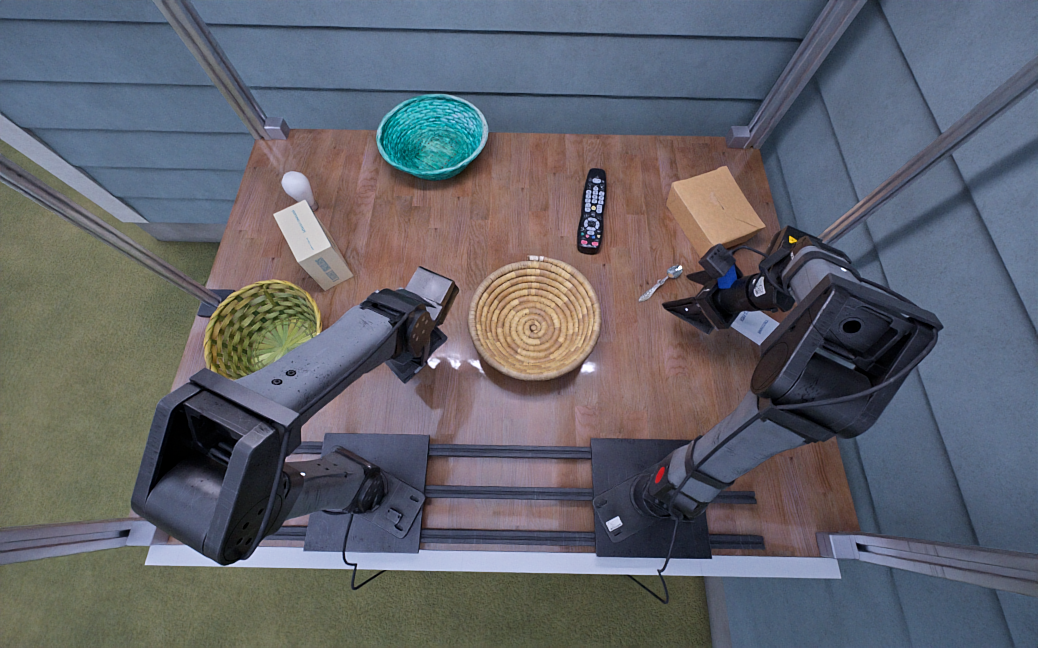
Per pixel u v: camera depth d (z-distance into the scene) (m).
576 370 0.792
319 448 0.719
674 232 0.912
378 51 1.013
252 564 0.669
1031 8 0.528
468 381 0.782
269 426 0.302
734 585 1.179
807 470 0.726
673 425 0.754
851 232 0.803
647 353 0.806
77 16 0.947
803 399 0.368
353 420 0.754
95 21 0.969
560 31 0.949
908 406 0.677
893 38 0.726
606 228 0.914
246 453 0.285
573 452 0.719
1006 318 0.545
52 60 1.054
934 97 0.639
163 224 1.728
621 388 0.779
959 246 0.605
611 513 0.665
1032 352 0.518
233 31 0.980
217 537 0.296
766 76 1.042
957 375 0.598
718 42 0.973
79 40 1.008
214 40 0.812
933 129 0.651
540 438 0.744
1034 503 0.507
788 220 0.994
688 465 0.511
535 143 1.006
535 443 0.740
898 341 0.369
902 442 0.683
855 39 0.804
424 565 0.670
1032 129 0.520
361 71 1.058
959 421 0.592
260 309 0.792
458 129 1.005
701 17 0.915
